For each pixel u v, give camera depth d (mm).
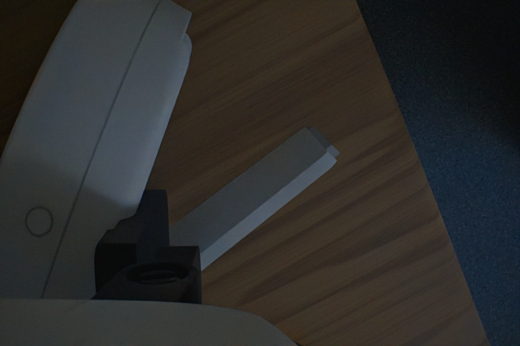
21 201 125
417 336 251
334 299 245
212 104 229
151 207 136
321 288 244
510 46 774
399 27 757
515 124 791
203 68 226
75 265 126
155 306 77
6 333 65
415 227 244
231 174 233
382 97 234
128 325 70
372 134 236
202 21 223
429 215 243
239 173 234
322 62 230
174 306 77
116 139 130
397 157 238
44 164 126
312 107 232
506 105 786
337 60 230
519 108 788
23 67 220
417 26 759
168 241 154
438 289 249
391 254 244
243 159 233
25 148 126
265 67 228
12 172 125
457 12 761
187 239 177
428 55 766
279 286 242
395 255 245
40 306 76
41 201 125
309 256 241
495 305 830
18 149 126
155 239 136
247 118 231
